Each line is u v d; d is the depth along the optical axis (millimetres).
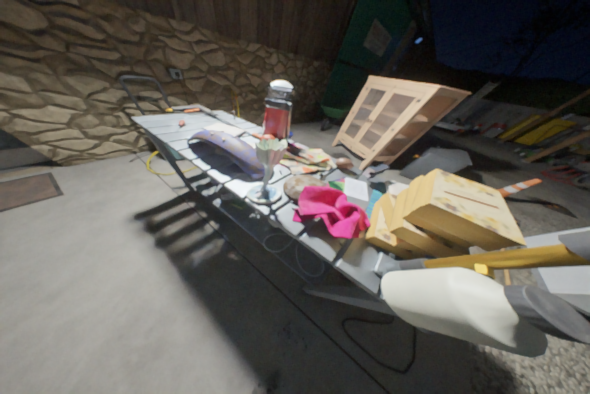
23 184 1084
